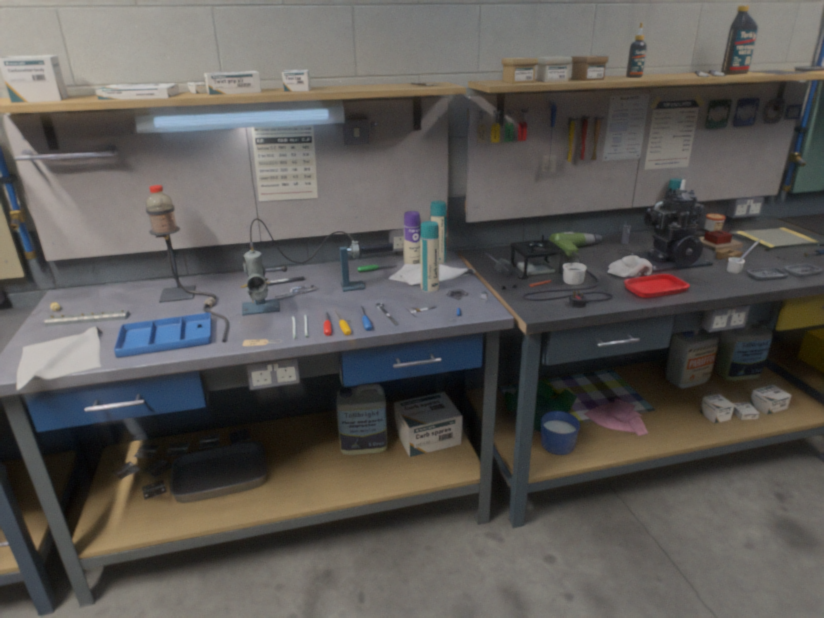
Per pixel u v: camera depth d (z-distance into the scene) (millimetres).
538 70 2119
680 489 2430
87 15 1806
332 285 2116
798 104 2501
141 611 1954
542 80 2092
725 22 2318
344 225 2248
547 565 2098
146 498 2115
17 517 1788
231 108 1858
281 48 1974
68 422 1664
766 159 2593
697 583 2023
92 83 1884
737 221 2740
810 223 2685
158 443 2397
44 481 1745
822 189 2739
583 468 2229
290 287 2105
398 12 2015
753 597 1971
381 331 1793
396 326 1822
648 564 2096
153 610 1957
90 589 2034
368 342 1773
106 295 2063
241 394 2484
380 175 2201
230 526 1995
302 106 1907
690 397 2640
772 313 2142
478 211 2360
